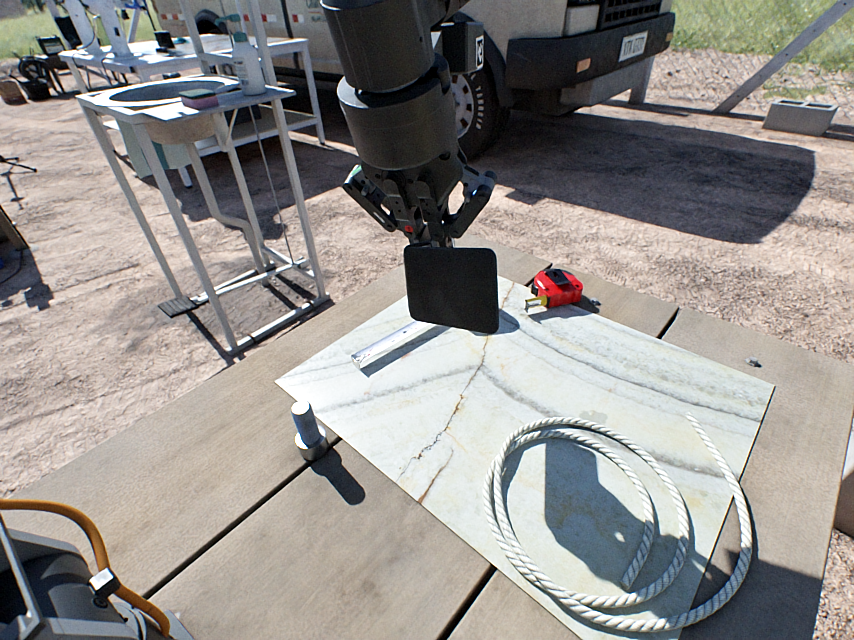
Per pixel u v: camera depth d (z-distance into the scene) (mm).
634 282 1889
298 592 348
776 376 504
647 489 401
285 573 360
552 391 500
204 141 3123
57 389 1538
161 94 1472
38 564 230
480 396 499
